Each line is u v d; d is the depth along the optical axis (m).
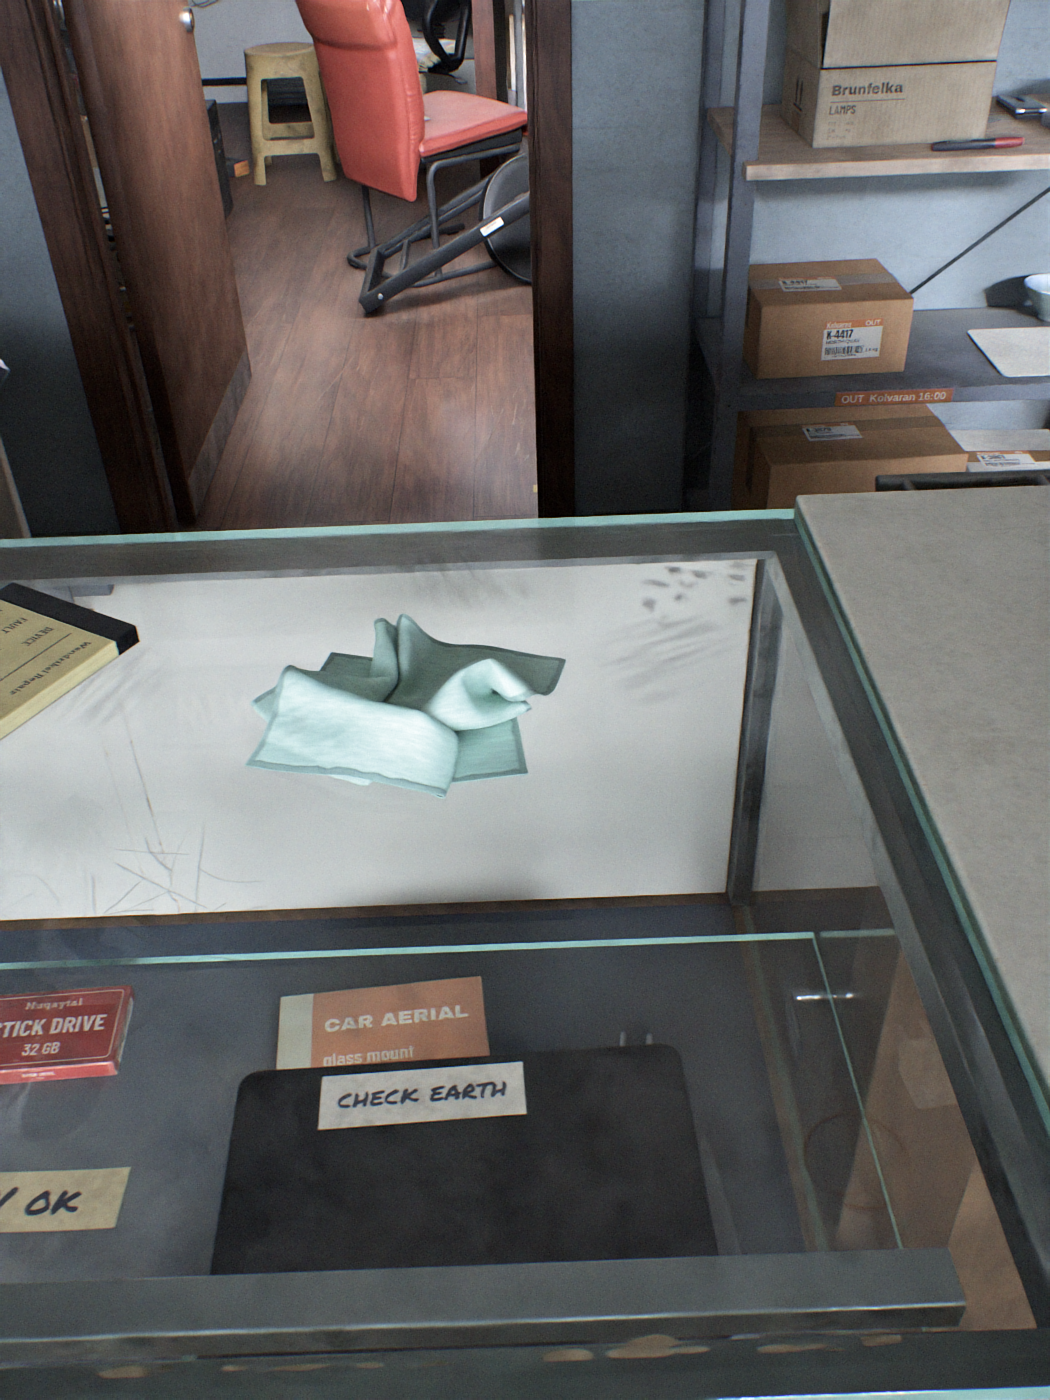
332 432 3.168
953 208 2.281
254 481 2.957
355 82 3.774
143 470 2.565
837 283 2.118
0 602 0.741
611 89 2.147
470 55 6.046
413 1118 0.459
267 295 4.042
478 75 4.380
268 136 5.365
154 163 2.570
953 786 0.599
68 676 0.679
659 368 2.454
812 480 2.201
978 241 2.297
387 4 3.501
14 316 2.362
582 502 2.628
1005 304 2.392
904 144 1.891
